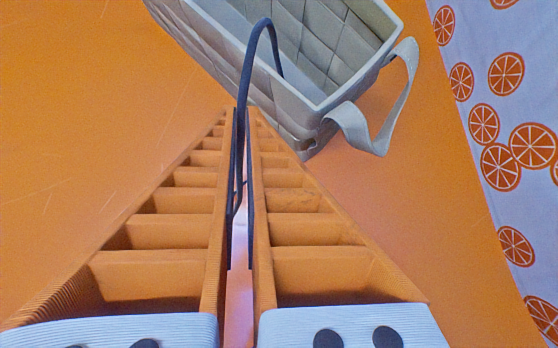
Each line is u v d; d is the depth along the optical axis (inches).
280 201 2.99
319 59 14.29
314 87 16.38
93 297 2.17
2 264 15.67
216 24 9.03
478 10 13.85
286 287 2.42
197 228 2.53
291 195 2.96
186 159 3.47
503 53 12.97
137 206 2.61
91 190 16.08
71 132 16.51
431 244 15.48
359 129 8.89
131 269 2.13
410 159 16.06
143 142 16.38
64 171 16.24
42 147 16.43
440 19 16.28
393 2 17.24
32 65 17.02
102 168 16.23
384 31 9.51
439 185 15.86
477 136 15.37
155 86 16.78
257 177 3.17
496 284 15.18
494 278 15.22
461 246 15.44
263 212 2.65
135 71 16.92
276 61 8.11
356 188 15.90
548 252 13.12
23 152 16.40
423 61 16.76
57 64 17.03
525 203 13.44
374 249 2.35
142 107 16.64
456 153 16.06
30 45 17.16
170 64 16.94
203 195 2.85
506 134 13.57
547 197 12.48
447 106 16.40
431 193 15.81
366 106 16.47
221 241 2.31
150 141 16.38
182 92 16.72
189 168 3.25
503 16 12.81
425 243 15.49
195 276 2.24
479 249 15.41
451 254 15.40
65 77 16.93
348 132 8.90
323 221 2.63
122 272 2.14
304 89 16.37
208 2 17.12
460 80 15.72
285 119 11.32
